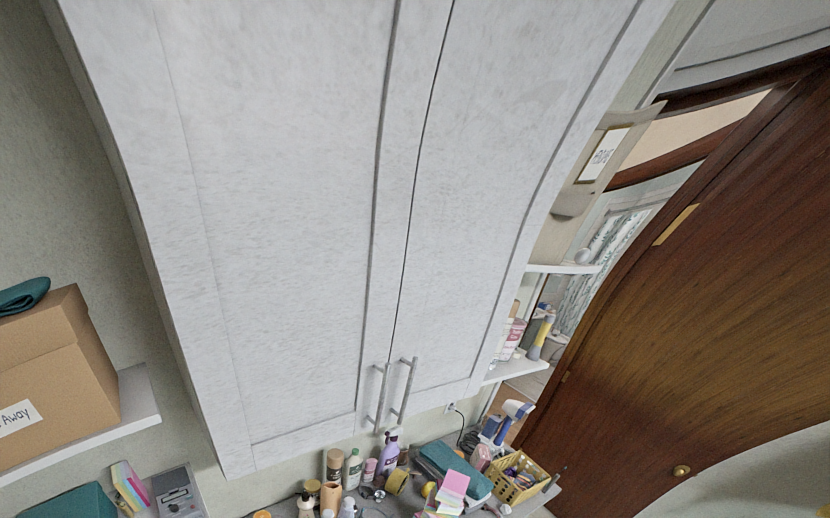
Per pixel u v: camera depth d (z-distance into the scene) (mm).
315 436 631
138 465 809
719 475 1221
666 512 1463
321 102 235
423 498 1214
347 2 213
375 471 1321
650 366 1223
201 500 782
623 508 1630
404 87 248
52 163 328
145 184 226
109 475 784
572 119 347
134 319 542
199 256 302
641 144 1722
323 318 444
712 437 1133
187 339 372
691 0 568
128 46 181
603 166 468
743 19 637
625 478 1557
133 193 230
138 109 195
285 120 234
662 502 1467
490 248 450
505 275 510
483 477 1110
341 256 377
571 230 550
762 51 723
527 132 331
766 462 1121
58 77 300
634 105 632
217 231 293
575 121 346
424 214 357
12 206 337
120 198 380
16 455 406
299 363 489
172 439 803
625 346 1282
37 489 698
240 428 526
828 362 943
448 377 695
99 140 330
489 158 332
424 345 580
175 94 200
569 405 1746
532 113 320
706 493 1277
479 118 297
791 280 942
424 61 245
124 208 392
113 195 373
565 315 3837
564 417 1817
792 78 880
